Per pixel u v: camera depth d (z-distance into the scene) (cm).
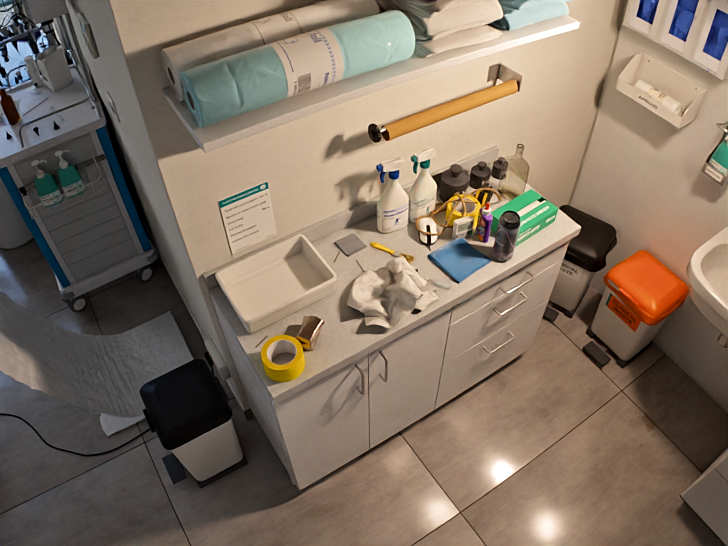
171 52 109.9
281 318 161.5
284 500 210.5
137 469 218.0
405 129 159.6
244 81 105.7
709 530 194.1
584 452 220.7
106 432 227.6
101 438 226.9
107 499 208.9
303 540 200.0
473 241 181.9
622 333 236.7
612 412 232.3
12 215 288.8
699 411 230.0
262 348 148.3
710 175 185.2
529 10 137.5
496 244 172.1
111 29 114.7
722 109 177.7
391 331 158.9
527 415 233.1
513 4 132.9
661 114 189.3
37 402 237.6
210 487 213.7
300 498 211.1
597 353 248.6
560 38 187.8
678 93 190.8
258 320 156.2
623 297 224.0
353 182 177.8
